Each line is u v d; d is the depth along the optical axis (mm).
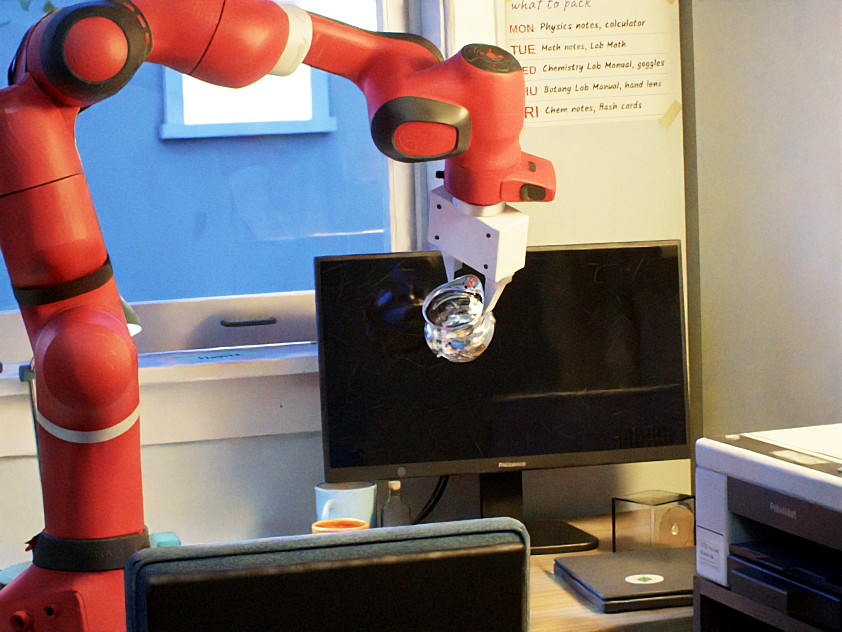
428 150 2343
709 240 2931
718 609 2293
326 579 2092
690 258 2993
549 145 2924
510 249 2444
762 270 2788
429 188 2945
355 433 2728
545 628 2328
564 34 2916
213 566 2084
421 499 2906
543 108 2915
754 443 2200
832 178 2594
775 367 2771
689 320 3009
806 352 2688
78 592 2207
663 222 2990
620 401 2787
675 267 2798
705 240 2943
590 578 2468
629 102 2956
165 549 2081
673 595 2396
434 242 2508
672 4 2967
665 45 2967
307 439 2846
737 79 2816
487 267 2453
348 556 2120
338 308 2724
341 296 2724
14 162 2168
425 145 2340
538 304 2768
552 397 2771
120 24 2149
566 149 2932
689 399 3026
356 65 2417
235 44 2244
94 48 2131
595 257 2780
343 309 2725
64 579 2223
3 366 2780
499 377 2759
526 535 2179
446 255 2530
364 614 2110
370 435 2732
